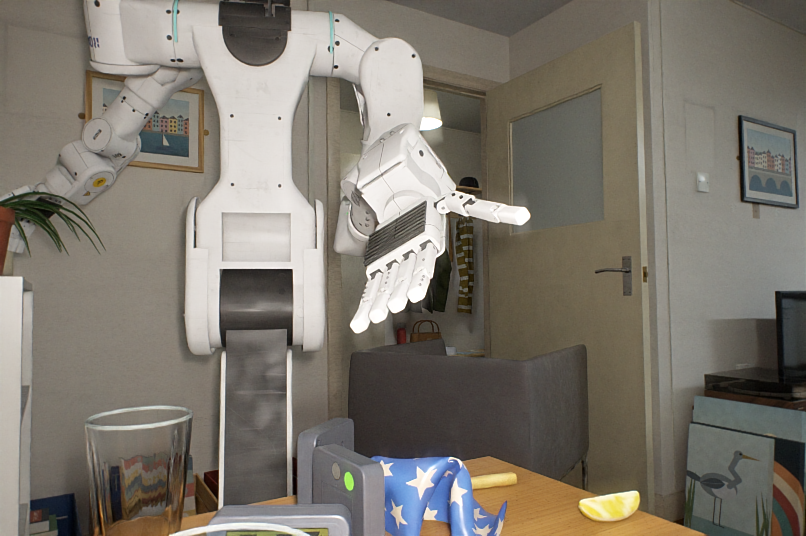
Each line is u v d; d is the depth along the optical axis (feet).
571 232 8.183
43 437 6.366
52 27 6.579
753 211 9.059
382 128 3.187
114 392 6.751
